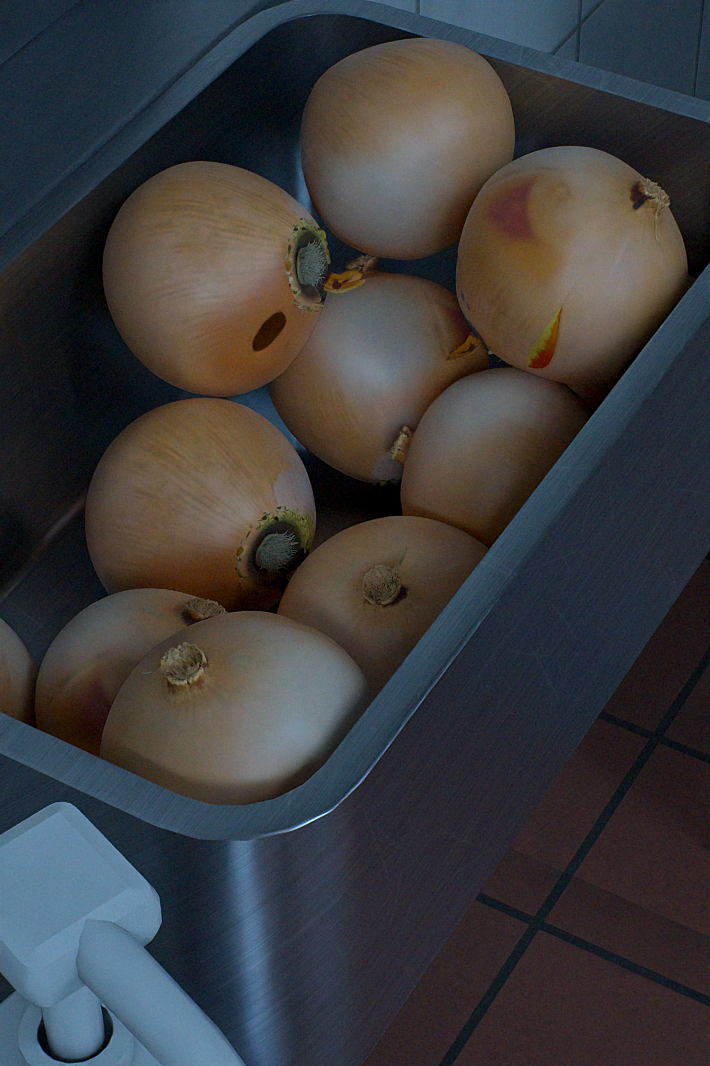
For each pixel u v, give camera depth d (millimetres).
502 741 726
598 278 772
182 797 621
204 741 645
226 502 785
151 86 863
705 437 812
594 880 1689
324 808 618
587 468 711
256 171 923
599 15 1427
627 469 742
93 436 882
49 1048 364
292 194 952
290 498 797
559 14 1369
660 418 755
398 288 853
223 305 798
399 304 847
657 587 826
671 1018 1604
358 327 843
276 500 792
